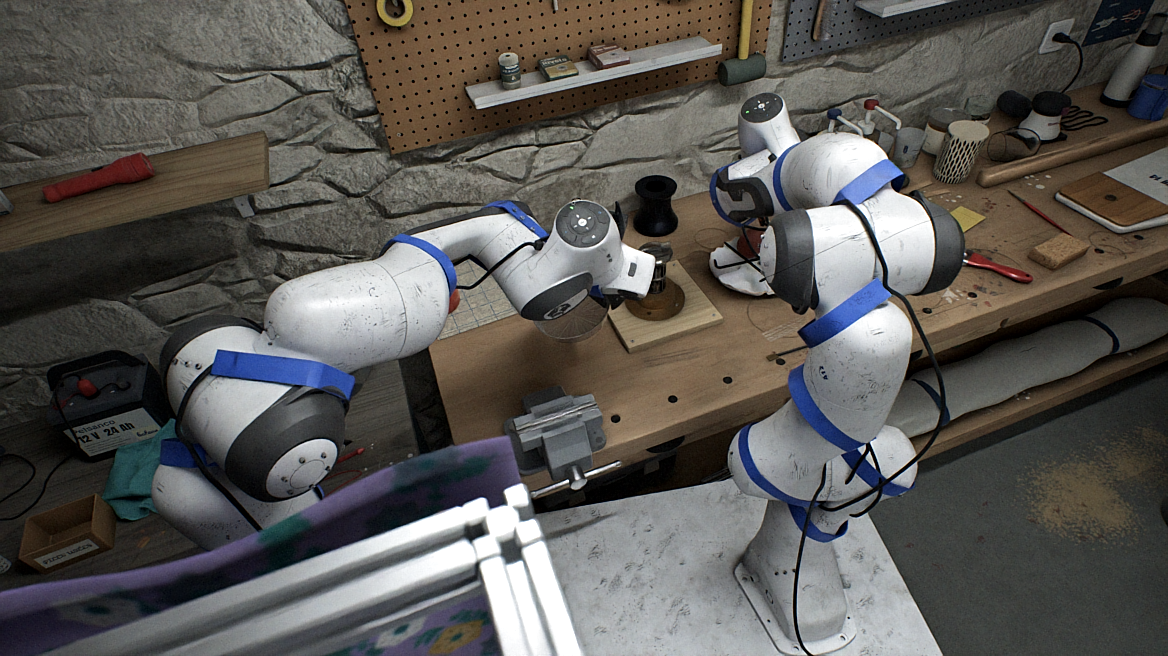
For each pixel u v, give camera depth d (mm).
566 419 1057
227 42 1130
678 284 1444
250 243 1384
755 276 1438
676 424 1193
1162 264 1624
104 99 1120
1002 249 1483
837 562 1130
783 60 1538
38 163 1147
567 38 1317
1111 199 1537
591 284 876
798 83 1627
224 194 1100
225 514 619
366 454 1334
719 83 1544
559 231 809
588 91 1410
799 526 951
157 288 1375
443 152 1407
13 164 1134
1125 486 2005
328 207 1395
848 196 725
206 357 596
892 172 724
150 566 1197
